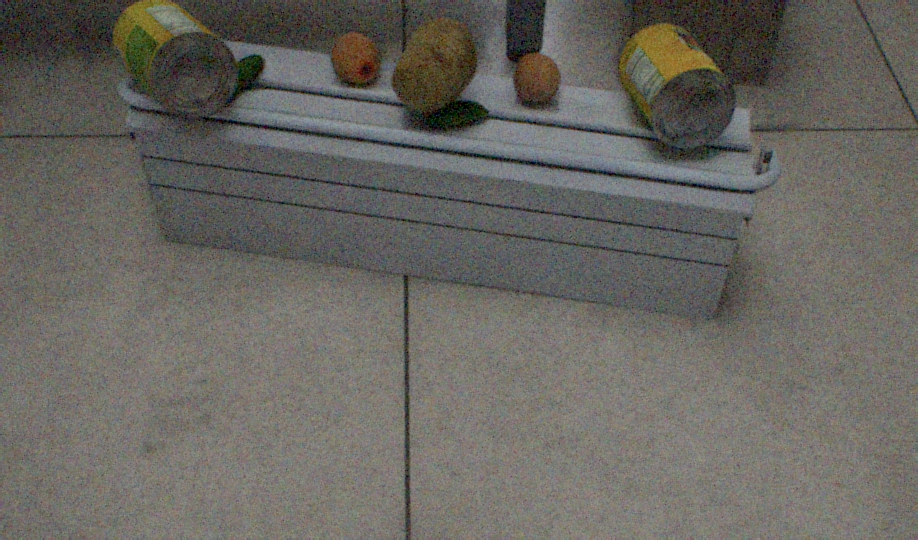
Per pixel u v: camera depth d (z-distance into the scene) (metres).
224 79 0.897
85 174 1.110
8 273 1.014
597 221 0.939
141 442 0.895
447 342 0.982
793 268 1.065
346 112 0.954
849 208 1.127
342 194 0.963
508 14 1.234
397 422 0.920
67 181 1.102
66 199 1.084
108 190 1.096
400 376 0.953
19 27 1.275
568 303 1.020
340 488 0.874
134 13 0.907
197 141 0.941
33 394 0.923
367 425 0.917
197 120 0.934
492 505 0.870
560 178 0.911
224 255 1.042
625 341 0.992
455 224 0.970
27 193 1.087
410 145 0.924
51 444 0.890
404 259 1.017
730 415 0.941
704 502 0.881
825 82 1.273
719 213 0.909
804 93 1.257
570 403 0.942
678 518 0.870
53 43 1.257
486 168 0.915
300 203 0.981
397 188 0.946
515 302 1.018
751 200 0.899
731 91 0.894
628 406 0.942
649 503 0.878
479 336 0.988
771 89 1.260
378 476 0.883
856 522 0.875
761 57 1.237
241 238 1.031
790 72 1.284
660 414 0.938
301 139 0.926
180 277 1.020
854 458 0.916
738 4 1.195
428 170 0.921
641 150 0.937
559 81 0.965
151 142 0.951
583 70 1.268
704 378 0.967
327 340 0.977
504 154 0.908
